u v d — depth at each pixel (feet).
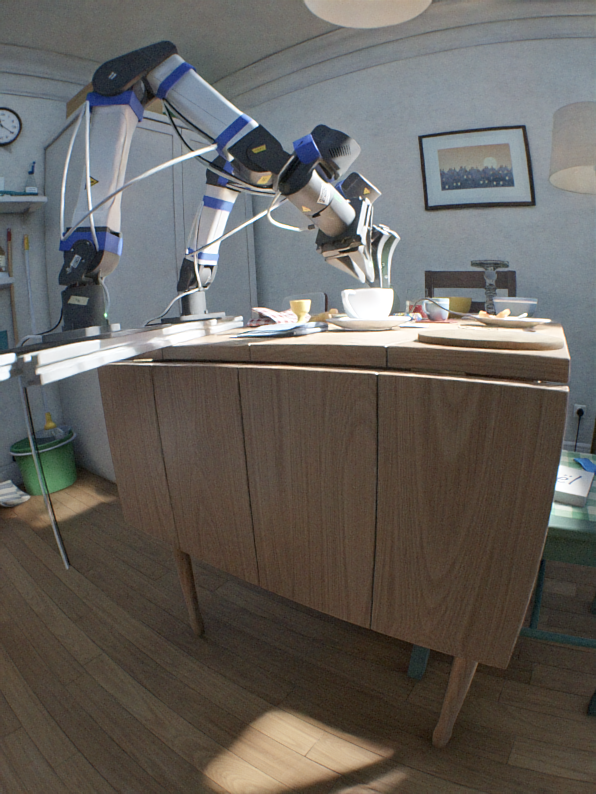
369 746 2.144
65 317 1.648
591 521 1.879
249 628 3.376
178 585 3.997
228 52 6.319
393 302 4.554
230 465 2.001
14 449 5.866
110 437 2.666
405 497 1.492
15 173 5.556
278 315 3.347
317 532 1.789
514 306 3.282
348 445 1.580
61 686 2.562
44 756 1.901
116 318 6.145
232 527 2.125
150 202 6.210
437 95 5.548
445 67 5.240
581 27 3.534
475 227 6.062
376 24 2.887
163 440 2.284
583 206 4.876
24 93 5.064
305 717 2.428
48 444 6.094
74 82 5.789
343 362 1.598
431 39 5.125
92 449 6.898
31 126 5.475
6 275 5.557
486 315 2.726
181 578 3.098
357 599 1.759
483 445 1.270
